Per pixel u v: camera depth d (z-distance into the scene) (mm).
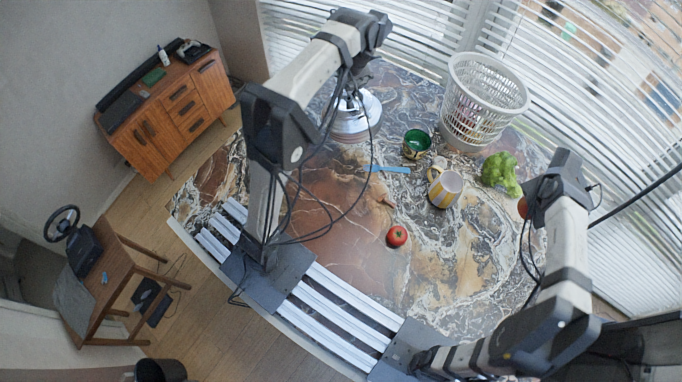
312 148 895
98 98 1188
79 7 745
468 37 983
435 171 869
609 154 809
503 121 715
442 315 650
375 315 615
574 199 313
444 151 911
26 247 1328
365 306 632
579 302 206
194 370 1171
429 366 426
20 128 723
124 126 1146
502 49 857
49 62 748
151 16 1220
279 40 1585
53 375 453
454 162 891
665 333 328
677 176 603
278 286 626
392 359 547
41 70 722
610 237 1066
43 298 1156
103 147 1391
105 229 940
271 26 1459
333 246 739
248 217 501
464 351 364
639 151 666
